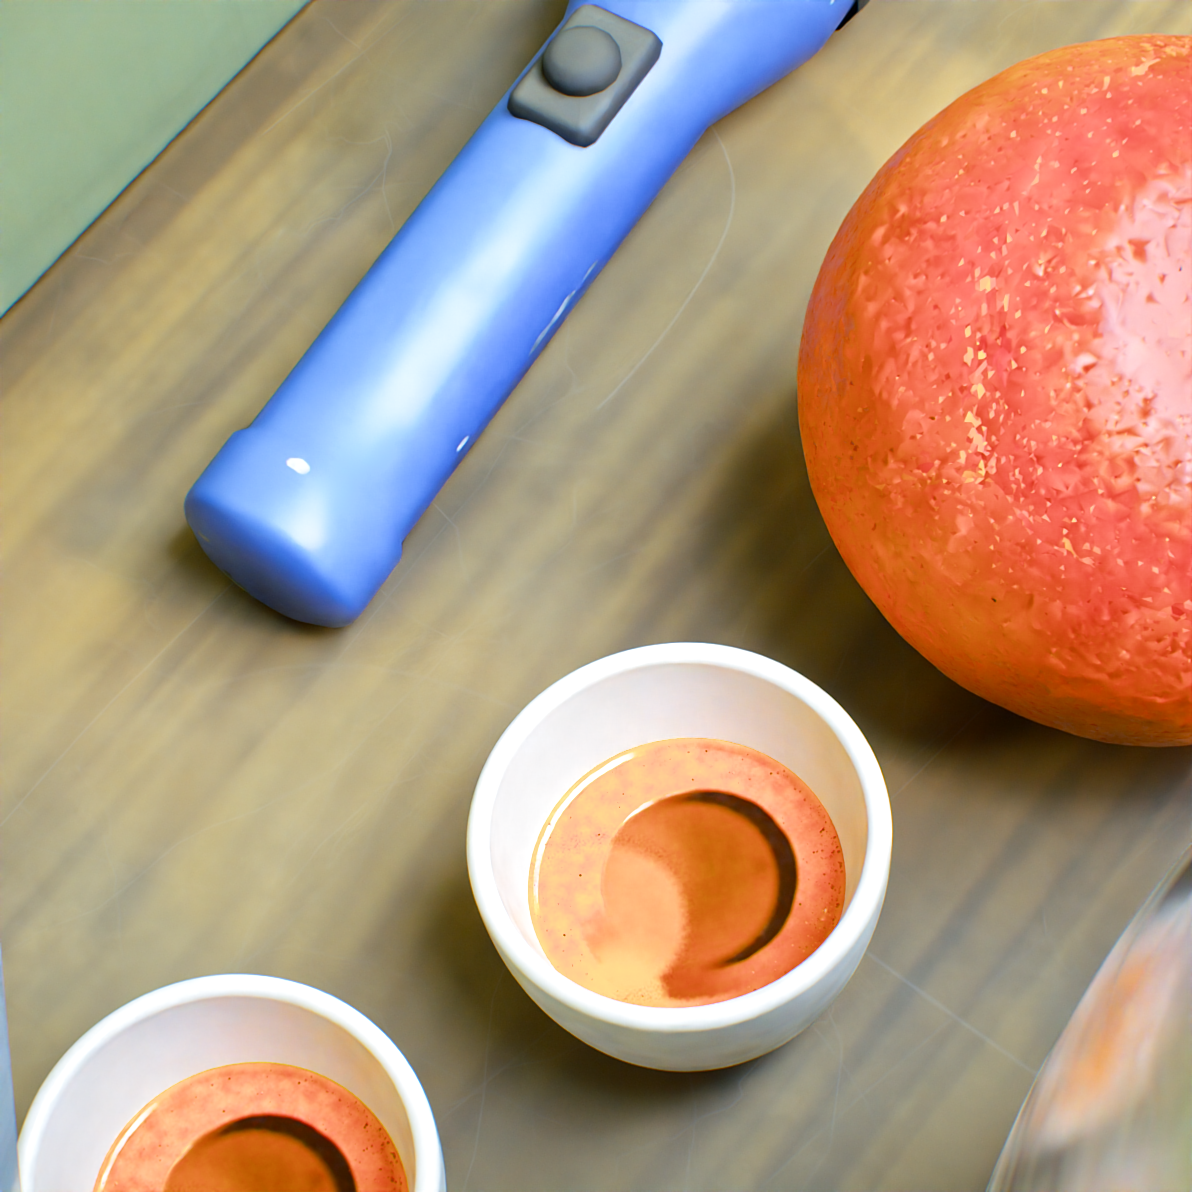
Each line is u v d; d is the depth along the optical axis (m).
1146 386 0.426
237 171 0.577
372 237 0.567
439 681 0.523
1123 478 0.426
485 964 0.498
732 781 0.479
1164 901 0.298
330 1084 0.461
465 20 0.589
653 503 0.535
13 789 0.521
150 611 0.534
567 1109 0.485
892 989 0.489
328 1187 0.454
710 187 0.565
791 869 0.471
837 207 0.561
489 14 0.589
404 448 0.512
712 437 0.540
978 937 0.492
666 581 0.528
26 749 0.524
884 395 0.441
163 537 0.541
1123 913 0.491
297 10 0.597
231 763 0.519
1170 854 0.495
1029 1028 0.484
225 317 0.562
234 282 0.565
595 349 0.551
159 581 0.537
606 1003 0.442
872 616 0.521
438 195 0.529
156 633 0.532
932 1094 0.480
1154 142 0.438
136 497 0.546
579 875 0.474
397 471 0.512
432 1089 0.488
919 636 0.461
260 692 0.525
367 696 0.523
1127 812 0.499
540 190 0.525
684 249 0.559
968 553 0.437
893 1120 0.479
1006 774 0.505
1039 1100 0.318
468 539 0.535
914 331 0.438
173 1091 0.463
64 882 0.512
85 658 0.531
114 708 0.526
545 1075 0.488
